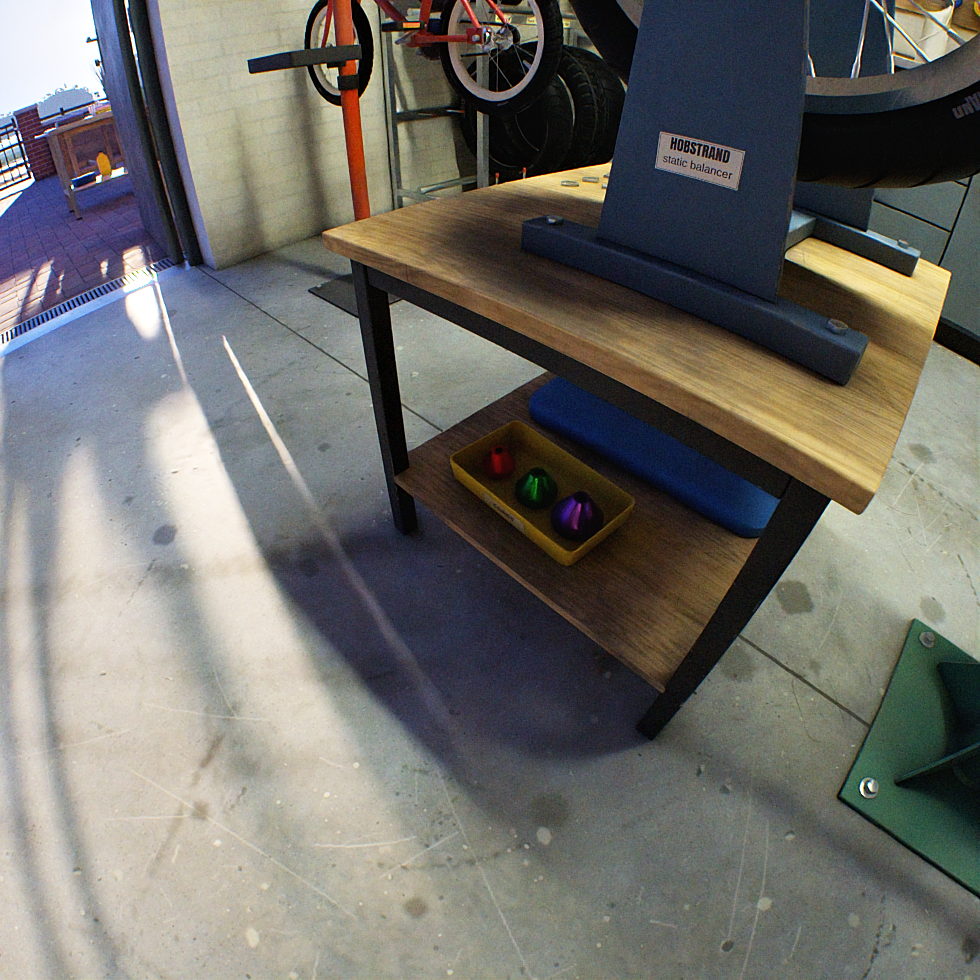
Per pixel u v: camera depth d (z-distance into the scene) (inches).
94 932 16.77
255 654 29.09
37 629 29.12
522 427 32.74
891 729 24.00
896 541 34.39
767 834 21.28
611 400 16.20
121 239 90.42
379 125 76.29
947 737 22.99
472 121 85.35
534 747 25.48
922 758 22.42
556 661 29.04
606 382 15.96
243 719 26.16
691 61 11.60
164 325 59.53
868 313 16.87
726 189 13.20
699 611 24.69
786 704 26.30
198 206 64.74
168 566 33.48
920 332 16.13
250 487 38.98
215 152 61.47
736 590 15.99
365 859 21.28
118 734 24.75
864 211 20.93
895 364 14.24
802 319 13.49
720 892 19.52
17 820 20.04
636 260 16.15
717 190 13.42
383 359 26.10
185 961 16.72
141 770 23.45
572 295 16.54
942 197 47.27
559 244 18.02
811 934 17.26
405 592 32.45
